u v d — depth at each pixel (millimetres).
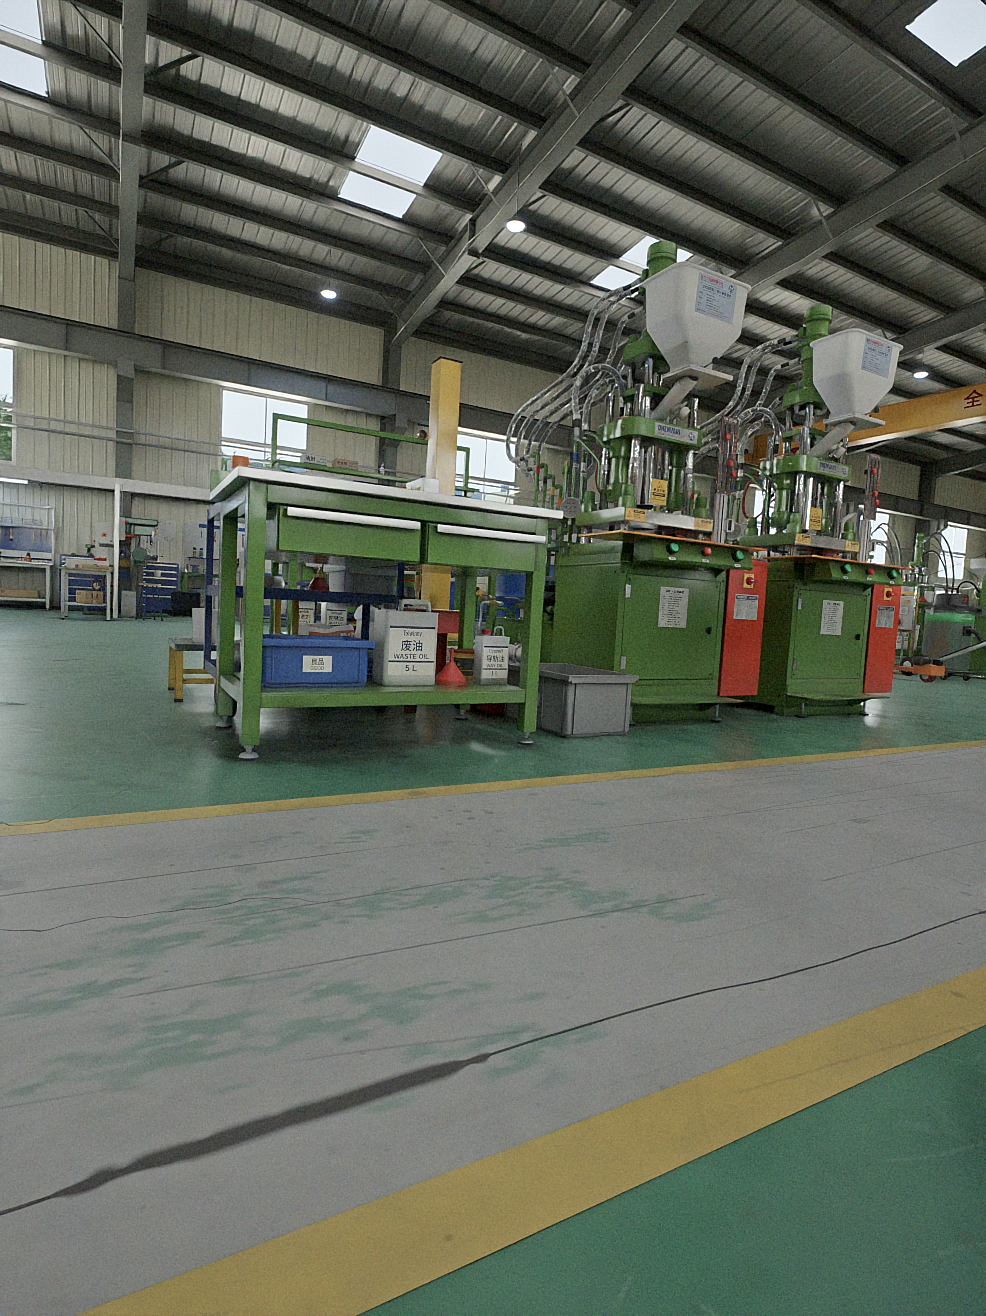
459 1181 572
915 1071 748
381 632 2299
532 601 2383
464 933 1007
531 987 873
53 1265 484
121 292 12291
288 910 1050
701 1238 533
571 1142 621
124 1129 609
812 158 10426
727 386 18576
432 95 9300
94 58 8757
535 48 8385
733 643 3341
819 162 10495
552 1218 542
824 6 8000
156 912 1020
